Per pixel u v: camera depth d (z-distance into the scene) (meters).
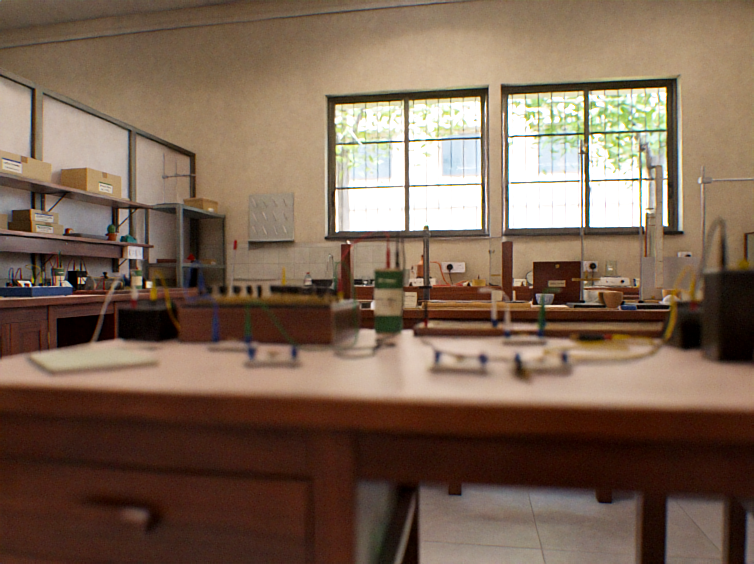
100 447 0.698
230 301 1.148
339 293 1.262
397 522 1.143
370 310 2.387
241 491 0.661
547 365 0.749
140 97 5.436
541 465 0.604
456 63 4.895
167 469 0.686
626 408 0.559
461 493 2.379
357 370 0.788
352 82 5.061
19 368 0.804
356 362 0.864
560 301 2.658
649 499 1.231
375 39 5.020
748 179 2.251
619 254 4.676
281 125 5.184
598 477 0.594
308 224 5.149
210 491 0.668
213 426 0.671
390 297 1.286
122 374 0.756
